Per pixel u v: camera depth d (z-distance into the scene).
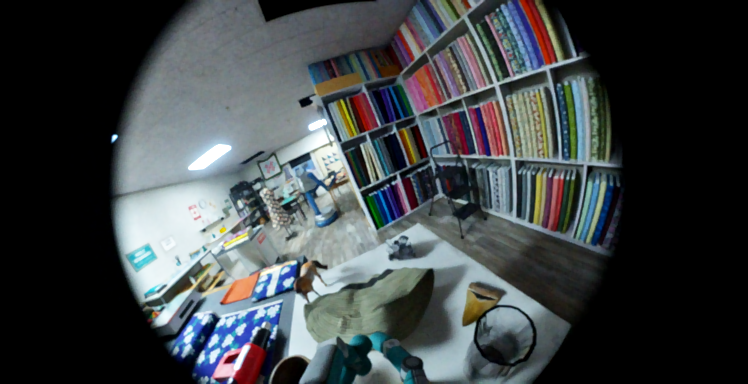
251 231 1.875
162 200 1.788
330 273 0.578
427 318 0.276
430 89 1.741
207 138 1.920
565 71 0.452
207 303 0.538
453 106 1.832
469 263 0.365
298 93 2.547
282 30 0.959
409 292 0.306
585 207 0.502
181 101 0.872
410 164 2.400
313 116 4.485
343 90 1.988
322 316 0.296
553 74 0.513
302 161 7.010
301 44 1.299
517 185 1.160
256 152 4.890
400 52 1.798
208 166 3.035
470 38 0.895
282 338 0.330
